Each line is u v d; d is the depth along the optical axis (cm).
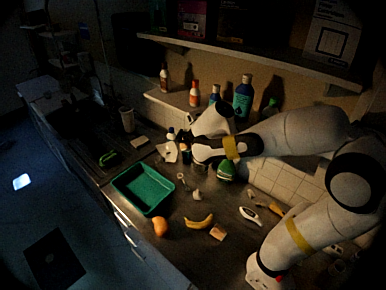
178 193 107.7
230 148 49.4
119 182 111.3
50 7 189.8
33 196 207.2
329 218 39.0
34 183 222.0
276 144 43.0
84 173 130.3
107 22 132.5
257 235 88.5
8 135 299.3
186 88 107.5
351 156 28.9
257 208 100.0
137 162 118.3
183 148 88.6
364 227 32.6
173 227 92.3
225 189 109.8
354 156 28.5
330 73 44.6
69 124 196.1
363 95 51.4
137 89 146.8
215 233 85.3
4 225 175.6
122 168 122.5
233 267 77.7
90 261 156.9
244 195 106.5
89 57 174.1
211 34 72.3
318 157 64.0
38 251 159.2
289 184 93.9
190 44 67.9
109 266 154.6
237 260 80.0
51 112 178.9
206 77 98.4
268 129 43.8
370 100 39.3
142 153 133.5
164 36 75.3
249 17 59.3
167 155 126.3
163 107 135.1
